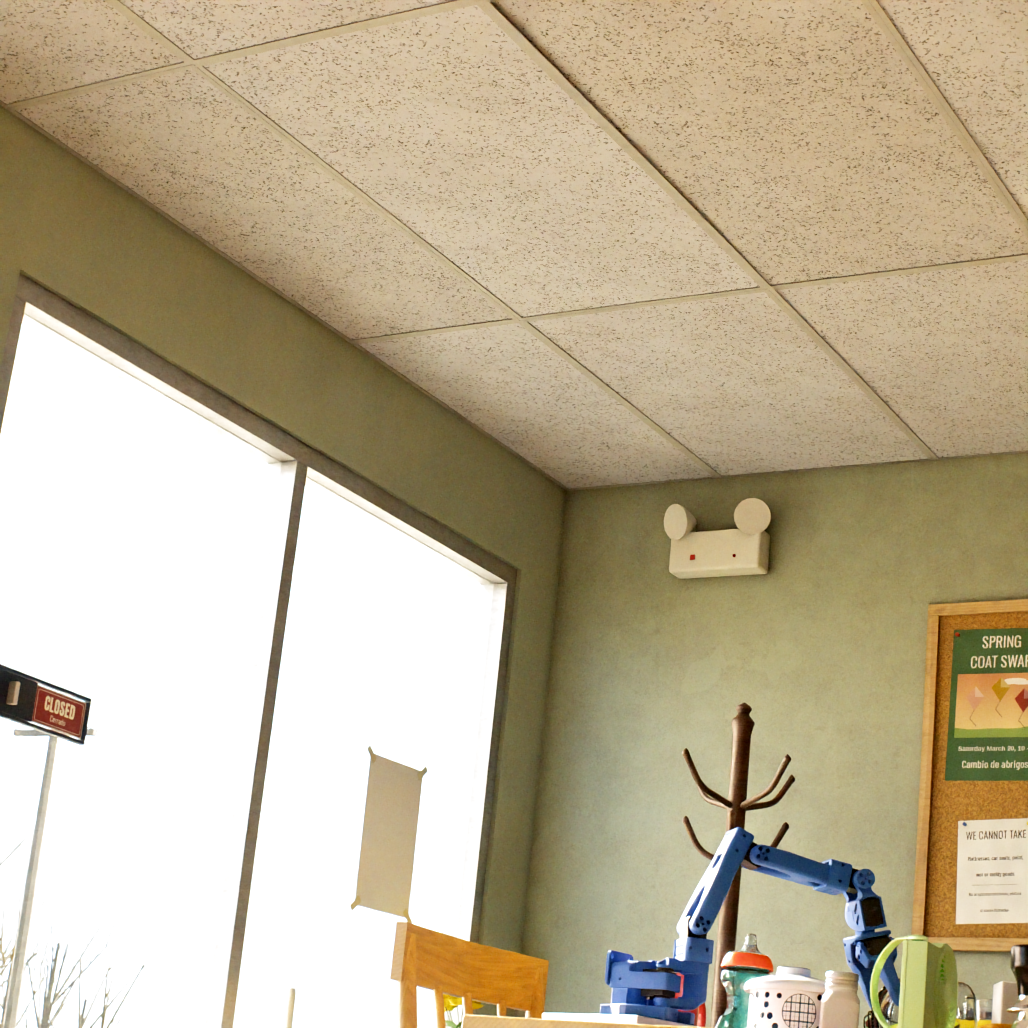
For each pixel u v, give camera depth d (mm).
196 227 4492
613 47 3628
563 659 5743
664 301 4615
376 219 4370
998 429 5142
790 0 3425
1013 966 2184
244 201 4345
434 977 2915
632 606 5690
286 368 4795
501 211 4274
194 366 4503
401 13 3571
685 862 5366
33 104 4010
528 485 5728
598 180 4101
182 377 4484
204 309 4546
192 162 4194
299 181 4233
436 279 4631
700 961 2486
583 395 5212
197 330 4520
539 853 5584
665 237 4314
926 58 3538
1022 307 4453
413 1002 2827
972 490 5306
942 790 5075
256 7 3601
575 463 5700
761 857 2531
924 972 2213
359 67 3768
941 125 3759
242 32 3687
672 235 4302
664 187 4096
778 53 3587
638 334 4812
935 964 2249
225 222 4453
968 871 4974
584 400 5244
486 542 5513
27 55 3832
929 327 4604
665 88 3743
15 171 4051
